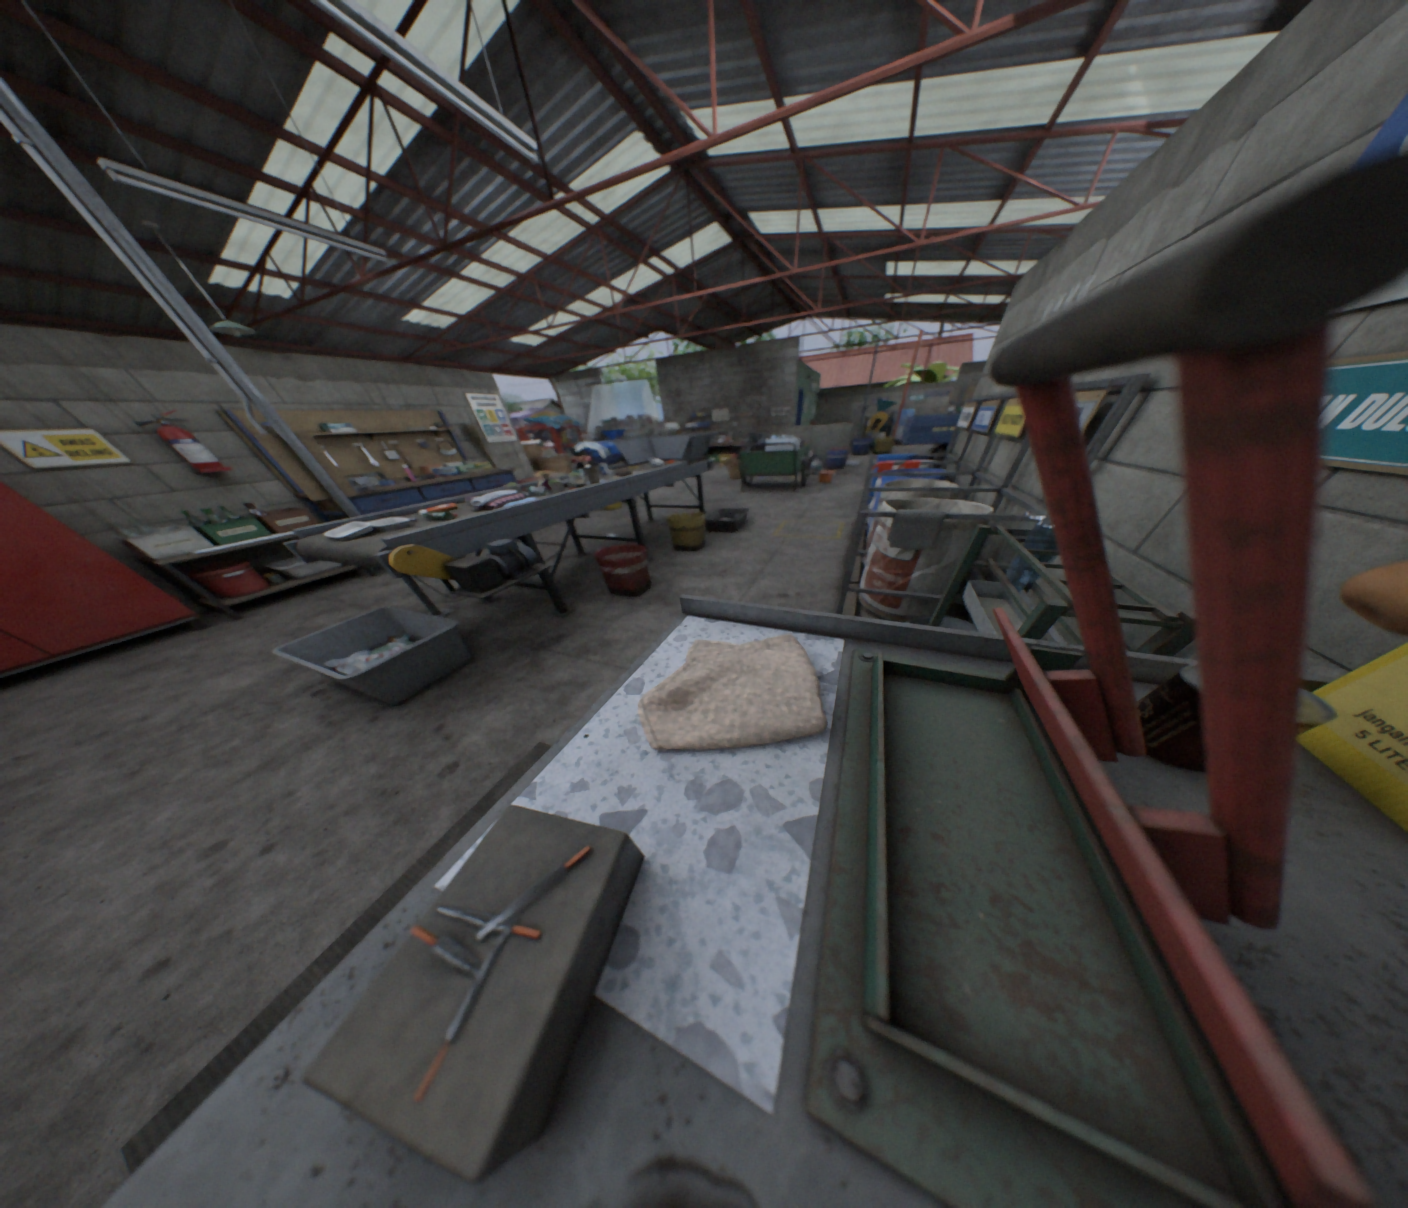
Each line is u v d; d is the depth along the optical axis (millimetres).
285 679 1661
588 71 2925
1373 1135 163
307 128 2878
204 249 3776
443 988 183
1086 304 99
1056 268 1603
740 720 386
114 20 2113
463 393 3682
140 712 1510
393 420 3176
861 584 1853
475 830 319
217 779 1167
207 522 2323
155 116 2584
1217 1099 163
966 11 2303
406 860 900
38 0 1970
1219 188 802
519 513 1655
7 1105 592
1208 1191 140
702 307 8035
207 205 1856
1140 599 516
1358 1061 181
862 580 1812
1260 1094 113
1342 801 293
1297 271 57
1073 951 221
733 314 9106
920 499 1637
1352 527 465
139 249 1103
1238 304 61
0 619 1652
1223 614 99
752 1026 204
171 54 2291
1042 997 204
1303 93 660
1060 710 226
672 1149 172
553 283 5893
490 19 2478
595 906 211
